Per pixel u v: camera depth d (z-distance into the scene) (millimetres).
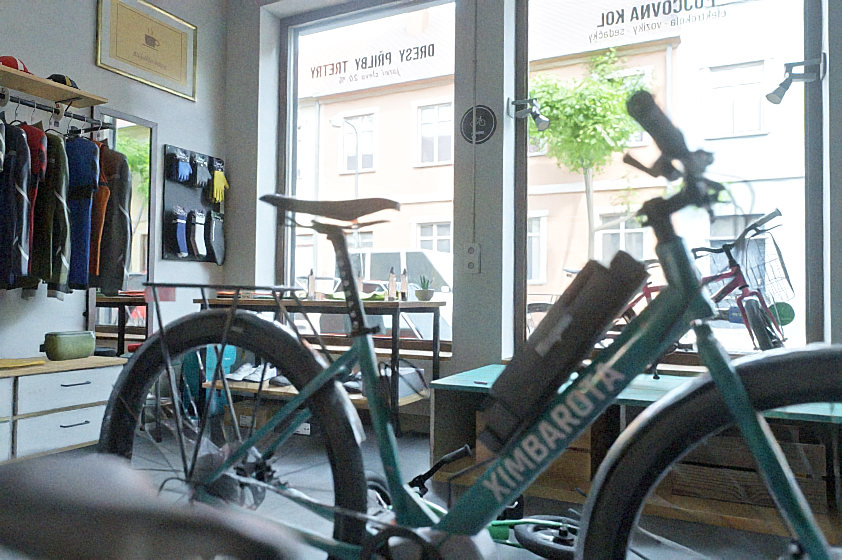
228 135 4244
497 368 3128
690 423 870
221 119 4228
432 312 3438
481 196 3387
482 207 3382
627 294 912
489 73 3386
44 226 2694
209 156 4105
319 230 1162
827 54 2699
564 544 1833
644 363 904
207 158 4090
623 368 908
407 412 3555
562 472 2518
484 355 3352
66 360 2937
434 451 2610
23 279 2763
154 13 3723
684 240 890
